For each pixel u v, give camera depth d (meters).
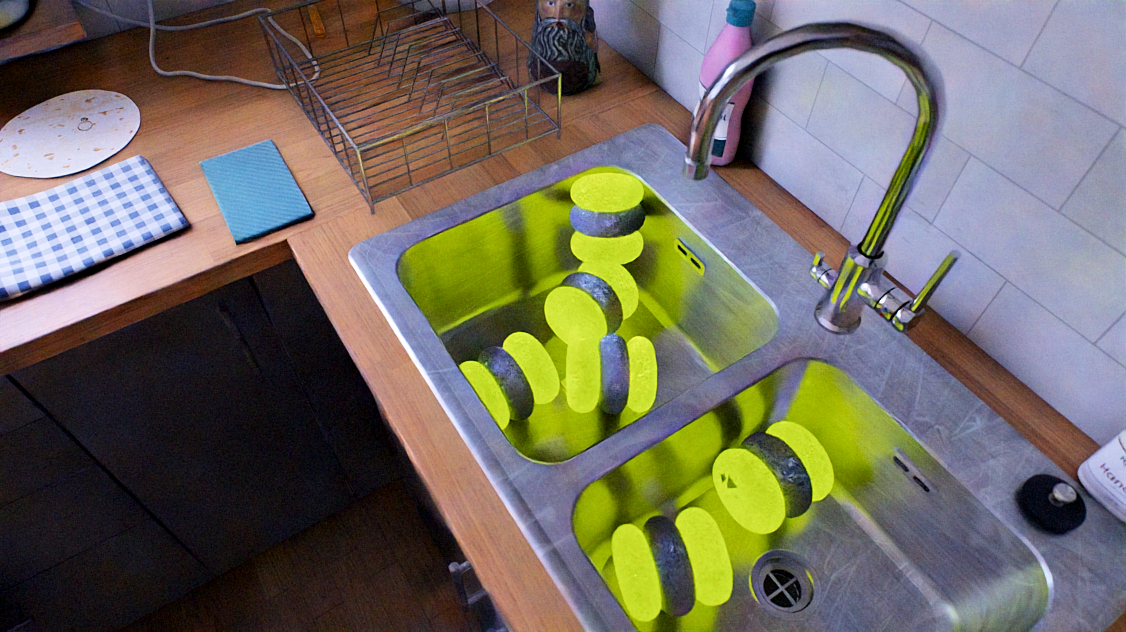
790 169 0.992
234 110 1.113
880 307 0.783
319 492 1.468
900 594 0.834
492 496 0.731
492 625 1.214
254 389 1.162
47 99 1.124
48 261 0.901
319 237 0.950
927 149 0.664
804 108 0.925
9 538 1.085
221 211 0.970
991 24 0.684
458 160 1.048
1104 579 0.685
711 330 1.018
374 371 0.822
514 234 1.037
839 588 0.837
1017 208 0.740
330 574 1.574
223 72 1.174
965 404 0.802
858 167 0.891
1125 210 0.654
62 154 1.040
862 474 0.867
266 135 1.077
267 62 1.192
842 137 0.892
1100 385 0.745
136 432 1.083
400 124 1.097
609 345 0.944
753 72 0.620
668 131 1.095
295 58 1.200
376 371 0.822
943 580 0.820
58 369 0.936
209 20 1.269
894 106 0.811
